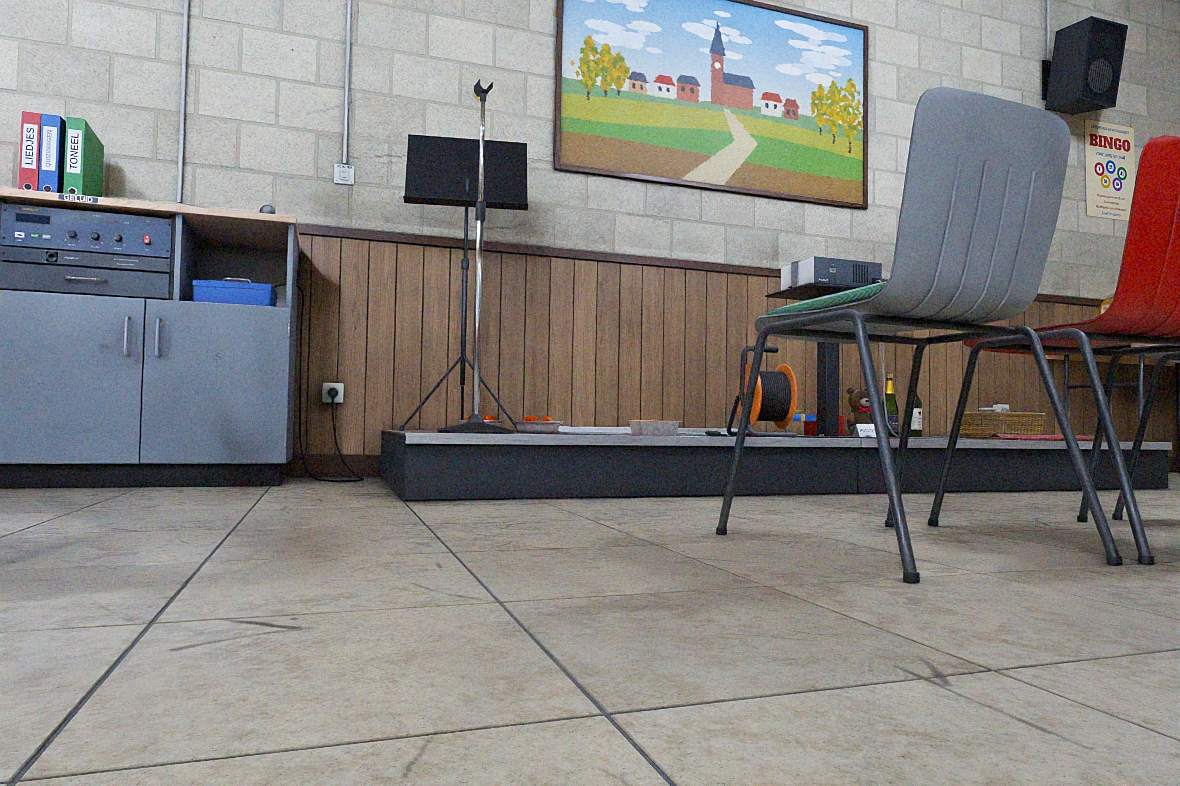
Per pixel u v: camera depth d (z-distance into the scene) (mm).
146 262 2560
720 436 2787
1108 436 1443
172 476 2586
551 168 3553
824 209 4037
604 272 3613
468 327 3395
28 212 2455
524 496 2357
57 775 494
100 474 2518
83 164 2655
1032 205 1371
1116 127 4752
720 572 1222
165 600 970
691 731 580
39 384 2427
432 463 2269
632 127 3681
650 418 3667
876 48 4178
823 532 1718
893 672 730
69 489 2442
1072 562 1372
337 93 3252
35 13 2902
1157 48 4898
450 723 588
